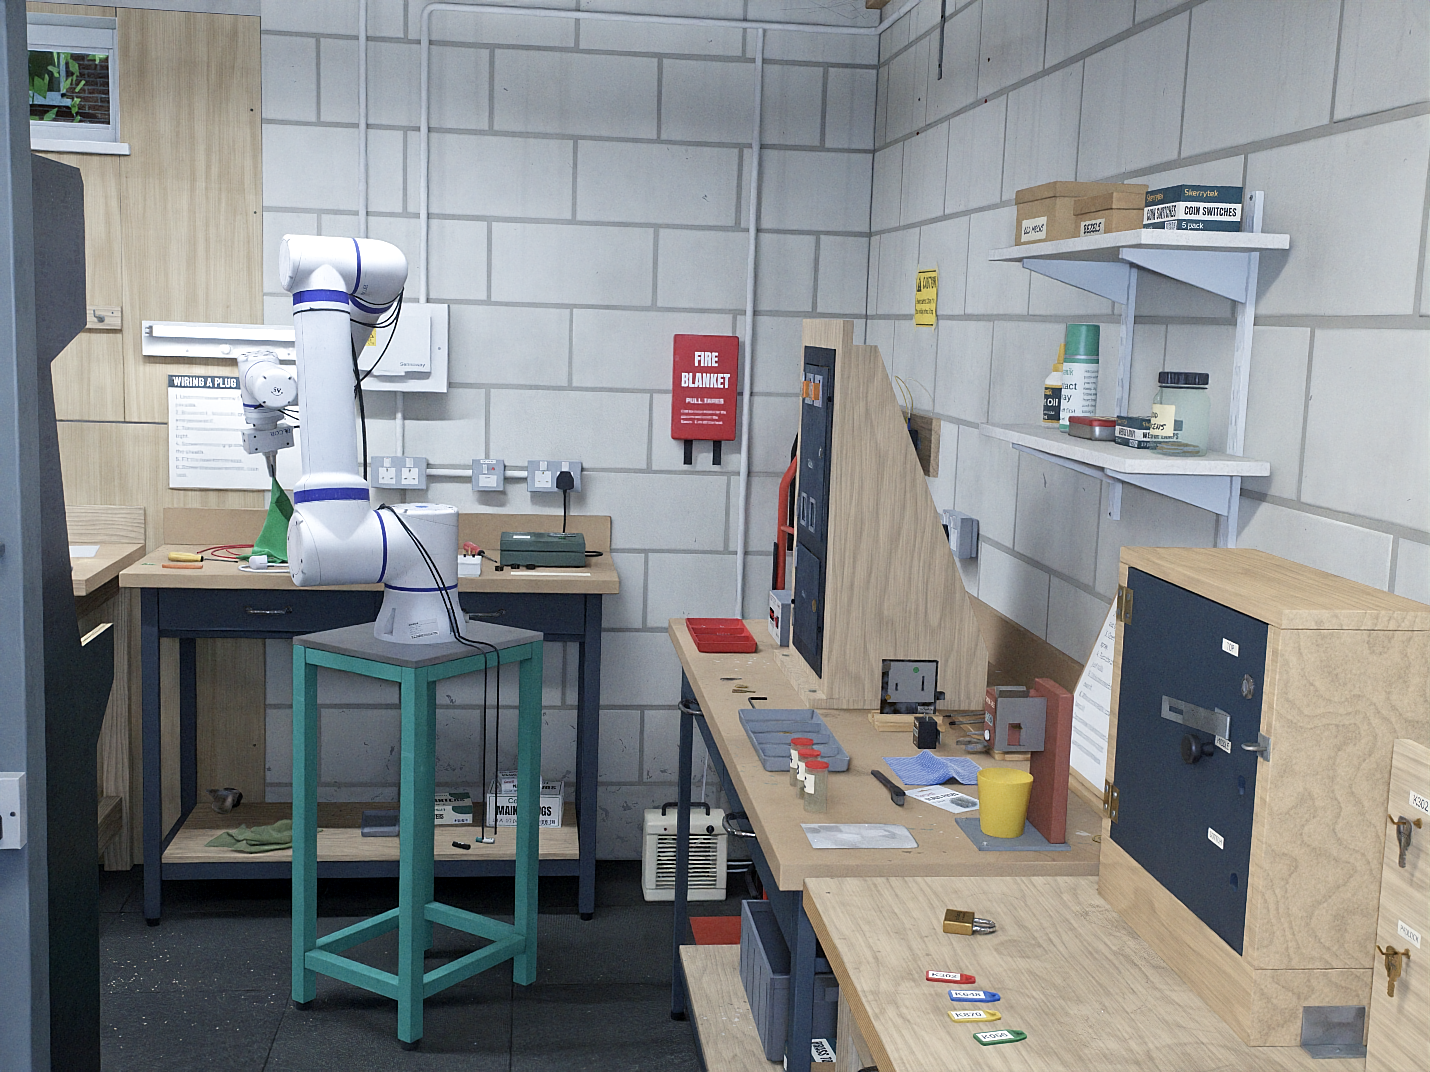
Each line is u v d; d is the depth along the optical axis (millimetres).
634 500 4502
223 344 4280
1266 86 2084
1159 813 1720
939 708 2780
